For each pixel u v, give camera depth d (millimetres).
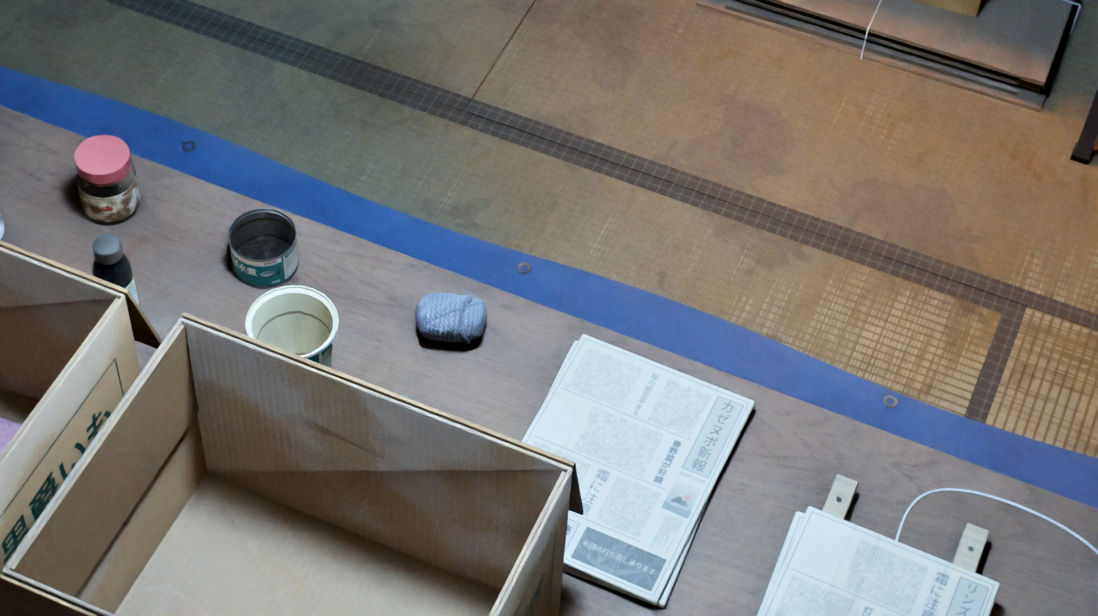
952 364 2843
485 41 3225
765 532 1999
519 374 2112
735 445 2064
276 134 3079
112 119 3083
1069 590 1968
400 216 2977
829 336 2867
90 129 3067
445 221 2979
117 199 2190
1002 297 2926
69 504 1710
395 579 1945
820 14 3195
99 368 1831
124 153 2176
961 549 1968
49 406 1760
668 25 3264
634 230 2981
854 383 2812
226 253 2203
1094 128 3039
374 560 1958
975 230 3005
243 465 1973
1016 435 2765
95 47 3185
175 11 3244
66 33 3203
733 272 2936
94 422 1861
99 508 1775
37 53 3172
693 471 2021
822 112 3151
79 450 1853
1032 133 3138
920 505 2025
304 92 3138
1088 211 3038
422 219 2980
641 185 3039
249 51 3192
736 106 3152
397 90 3148
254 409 1881
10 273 1885
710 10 3290
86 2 3250
